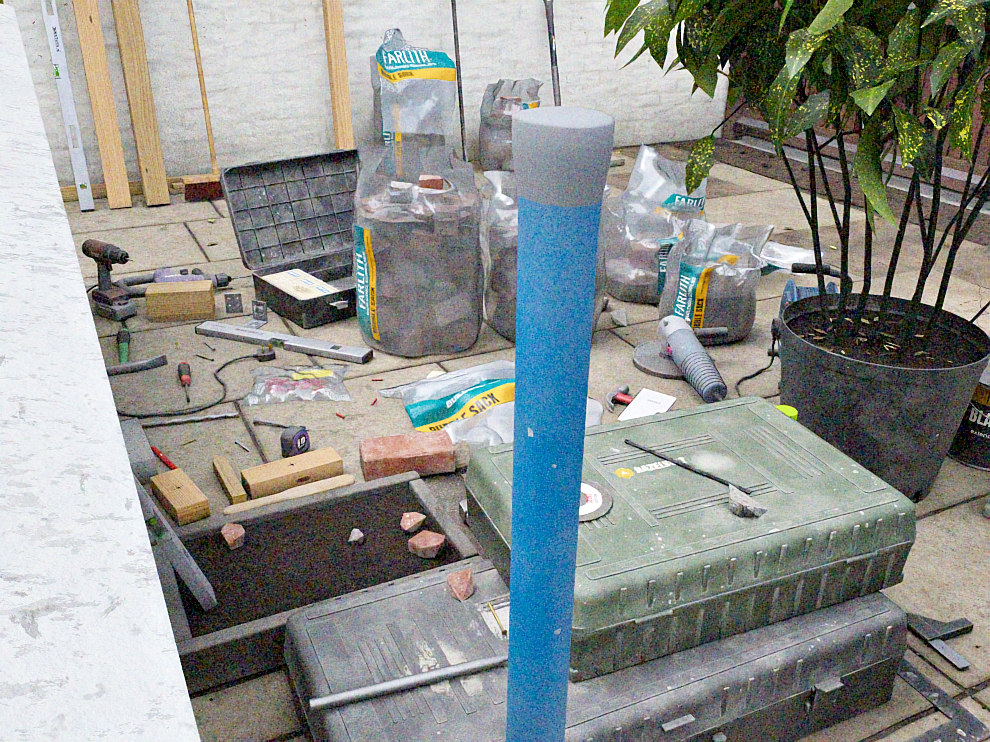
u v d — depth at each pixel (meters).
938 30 1.743
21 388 0.456
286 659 1.425
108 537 0.357
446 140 5.039
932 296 3.279
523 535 0.524
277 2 4.369
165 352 2.745
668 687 1.284
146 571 0.343
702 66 1.927
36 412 0.437
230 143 4.530
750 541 1.331
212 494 2.056
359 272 2.671
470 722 1.225
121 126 4.281
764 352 2.811
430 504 1.863
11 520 0.351
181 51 4.266
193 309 2.961
